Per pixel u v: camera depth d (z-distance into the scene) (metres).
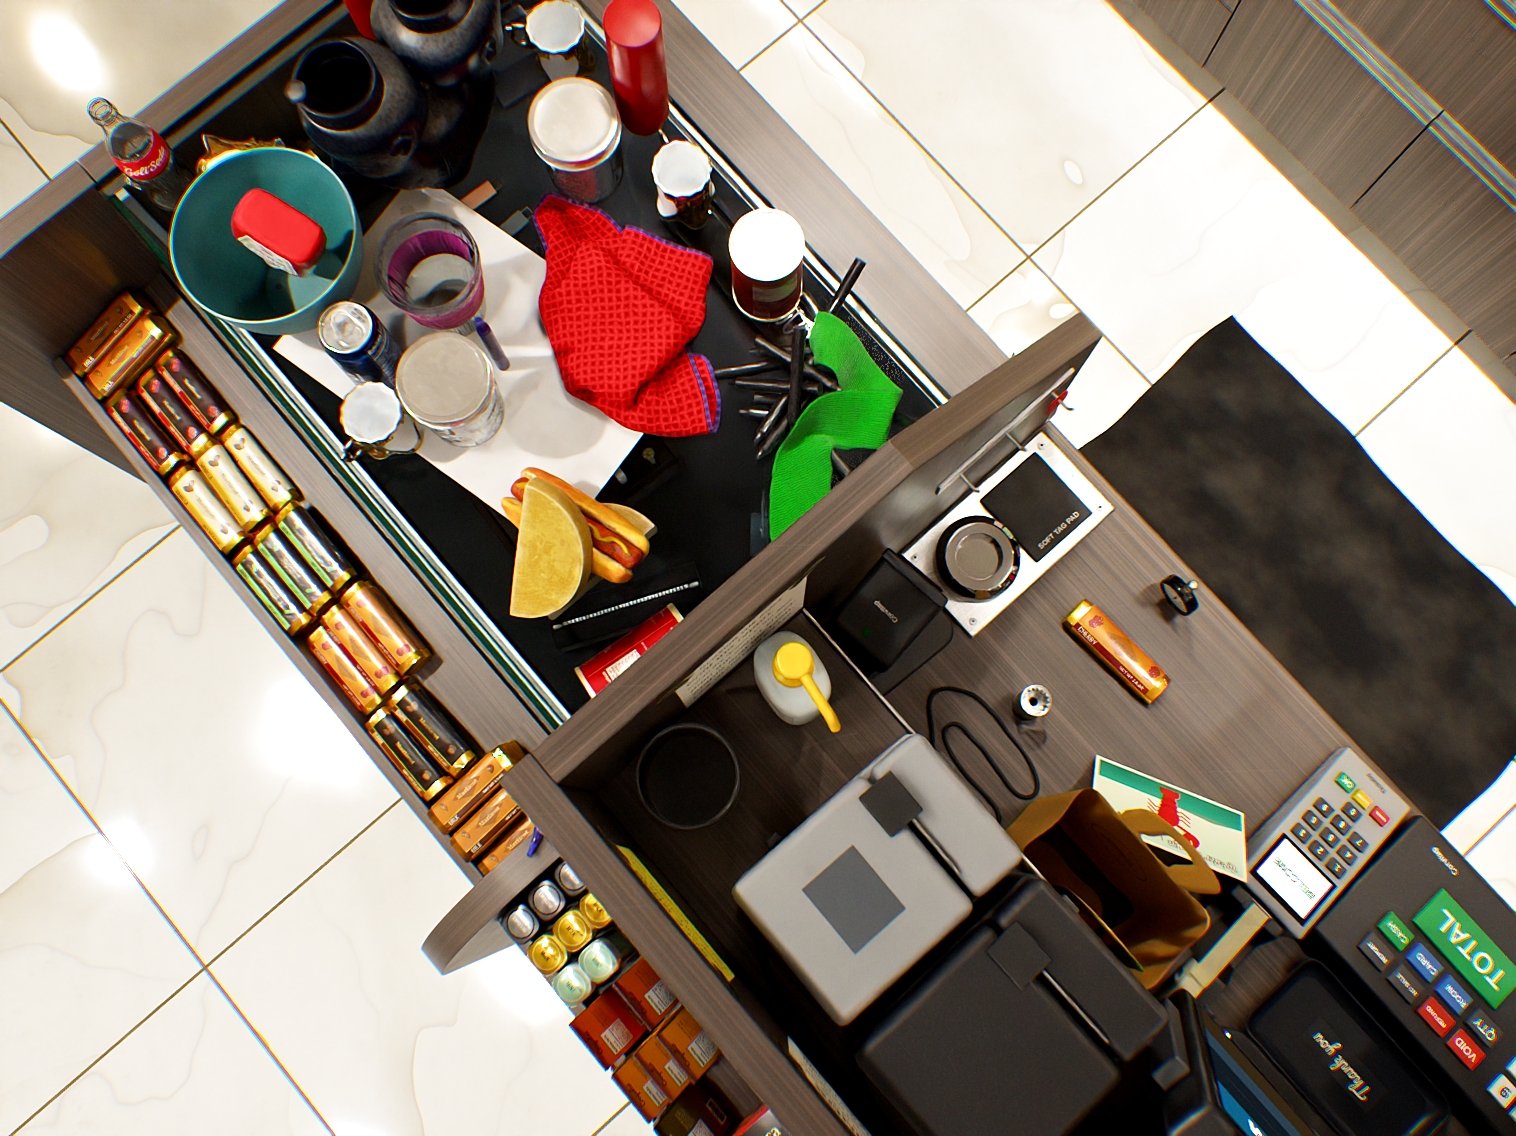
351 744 2.322
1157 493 2.393
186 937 2.265
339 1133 2.208
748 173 1.477
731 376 1.427
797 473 1.413
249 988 2.250
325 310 1.347
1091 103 2.532
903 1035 0.999
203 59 2.554
